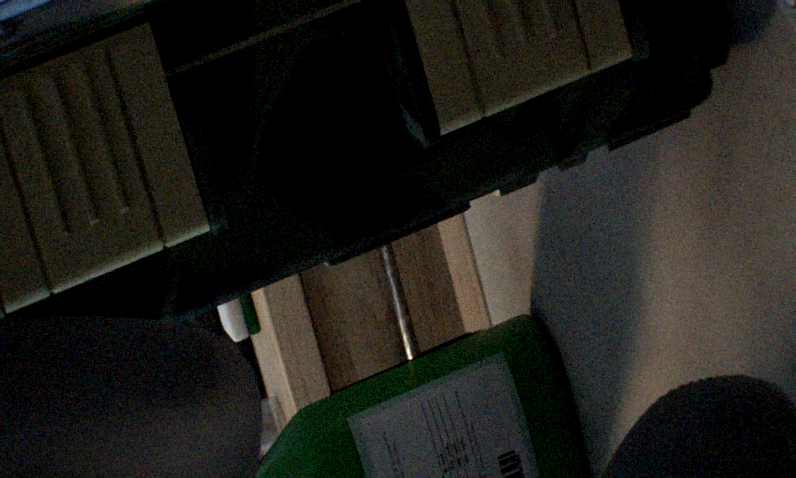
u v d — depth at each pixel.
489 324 0.686
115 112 0.360
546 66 0.373
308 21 0.377
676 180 0.455
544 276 0.594
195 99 0.374
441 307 1.783
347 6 0.380
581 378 0.587
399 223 0.383
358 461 0.593
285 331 1.726
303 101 0.378
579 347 0.579
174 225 0.362
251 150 0.377
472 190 0.384
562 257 0.568
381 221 0.382
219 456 0.179
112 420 0.172
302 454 0.594
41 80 0.357
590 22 0.374
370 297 1.769
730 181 0.422
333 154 0.379
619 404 0.556
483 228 0.651
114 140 0.360
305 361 1.733
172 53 0.373
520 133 0.385
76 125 0.359
